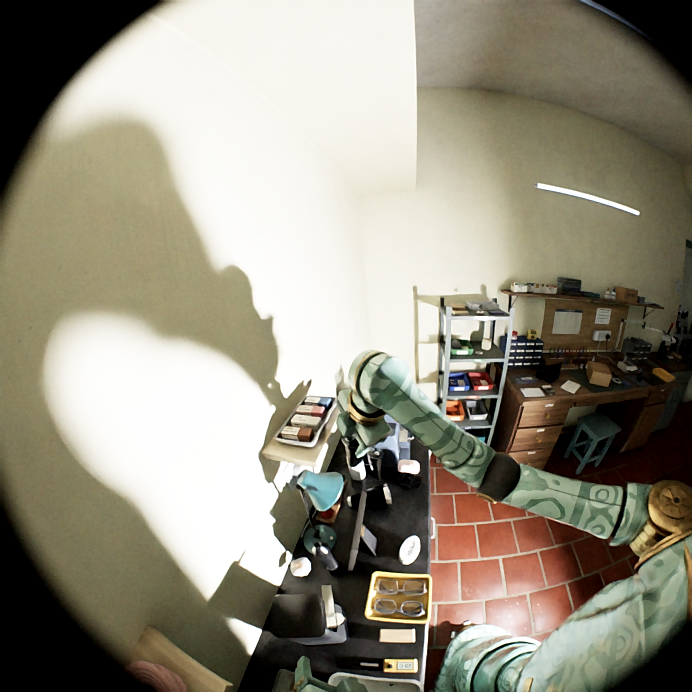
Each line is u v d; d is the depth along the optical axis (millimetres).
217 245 343
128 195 146
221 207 332
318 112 459
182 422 274
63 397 93
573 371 1417
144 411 208
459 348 1466
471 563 943
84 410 119
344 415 379
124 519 130
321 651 241
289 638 187
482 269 1496
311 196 715
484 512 1267
